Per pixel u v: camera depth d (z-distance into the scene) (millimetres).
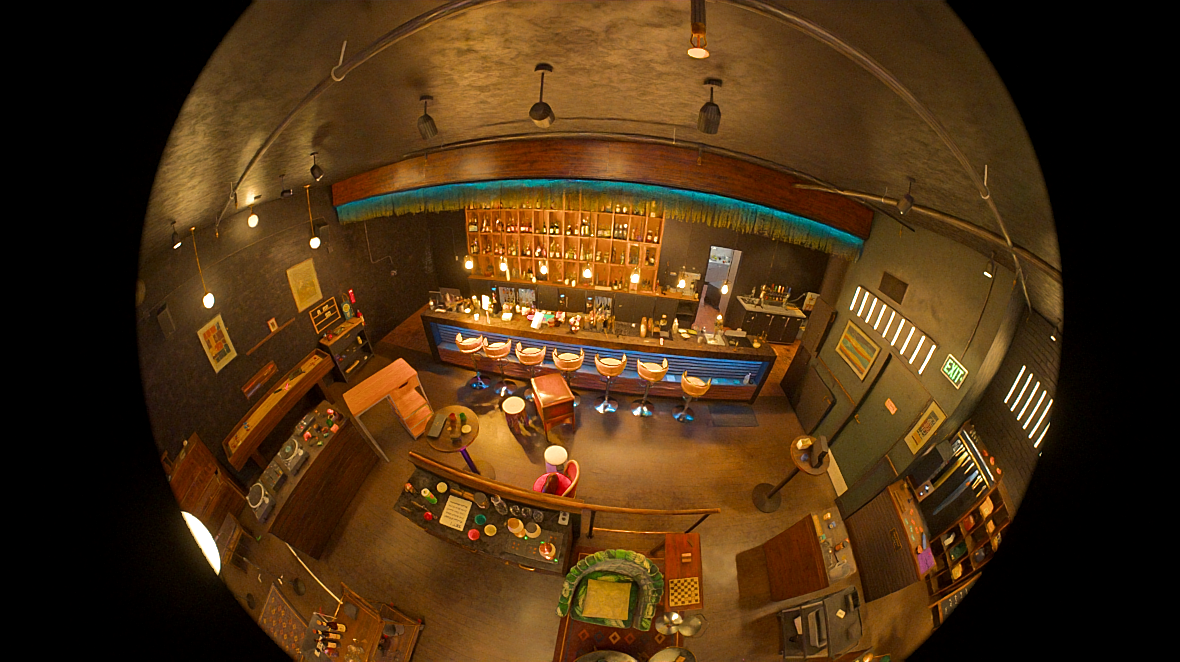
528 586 1526
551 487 2110
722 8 259
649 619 1008
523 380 4275
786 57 355
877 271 2137
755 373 3855
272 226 1698
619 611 1117
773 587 1255
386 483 2125
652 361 3922
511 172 2601
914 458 1044
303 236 2398
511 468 2798
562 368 3469
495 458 2889
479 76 692
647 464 3002
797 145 1106
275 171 727
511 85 841
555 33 453
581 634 1103
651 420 3684
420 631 709
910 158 433
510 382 4168
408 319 5622
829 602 575
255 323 1558
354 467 1916
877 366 2024
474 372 4304
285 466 1042
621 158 2443
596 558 1245
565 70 724
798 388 3685
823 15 140
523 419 3263
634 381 3934
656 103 1059
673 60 575
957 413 724
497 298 6055
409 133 1326
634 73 726
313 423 1686
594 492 2624
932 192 519
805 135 888
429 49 401
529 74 742
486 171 2621
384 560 1261
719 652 760
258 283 1588
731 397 3908
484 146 2479
